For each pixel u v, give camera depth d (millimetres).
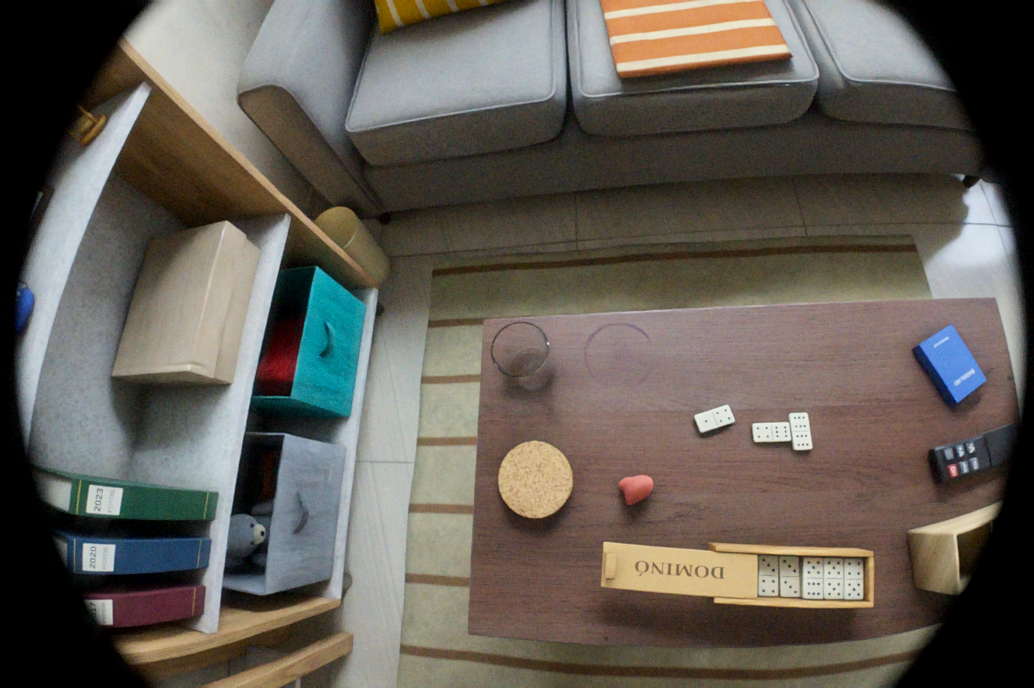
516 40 905
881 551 484
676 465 570
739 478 549
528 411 632
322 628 997
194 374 663
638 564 501
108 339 704
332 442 1044
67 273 439
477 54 913
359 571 1027
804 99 789
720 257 1100
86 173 476
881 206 1064
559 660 881
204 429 719
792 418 552
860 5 783
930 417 519
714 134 932
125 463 721
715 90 799
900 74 721
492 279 1209
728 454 561
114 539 495
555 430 616
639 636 512
